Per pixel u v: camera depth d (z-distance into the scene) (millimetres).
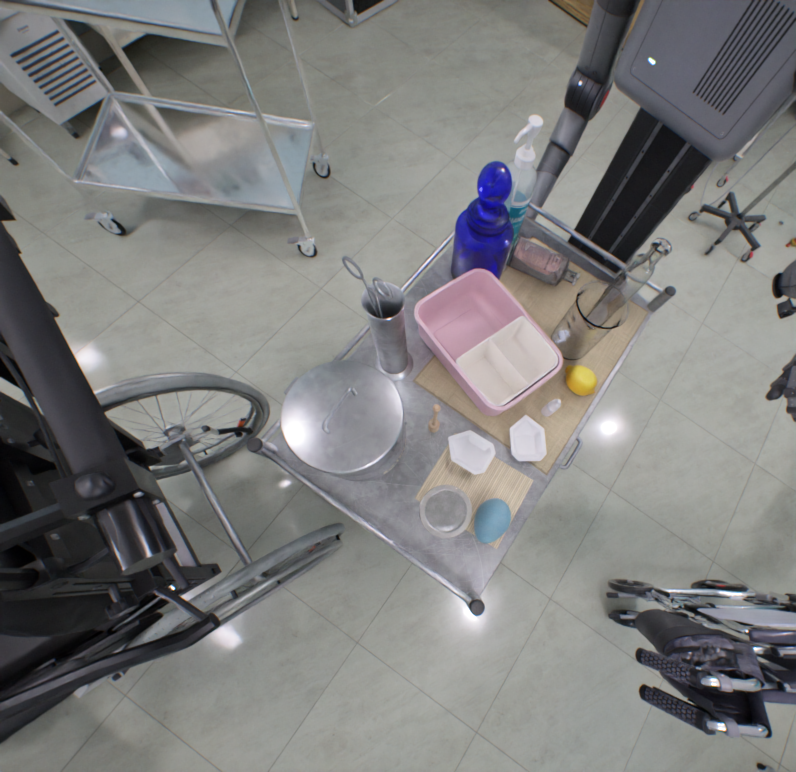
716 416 1634
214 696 1145
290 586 1251
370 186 1726
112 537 278
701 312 1775
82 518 276
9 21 1260
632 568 1411
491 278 568
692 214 1887
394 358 515
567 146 795
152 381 813
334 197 1685
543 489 562
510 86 2018
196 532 1258
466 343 601
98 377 1350
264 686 1168
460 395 584
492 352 562
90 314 1407
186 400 1368
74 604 472
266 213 1618
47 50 1365
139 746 1092
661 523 1473
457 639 1272
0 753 1049
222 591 702
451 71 1991
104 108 1359
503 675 1260
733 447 1603
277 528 1292
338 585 1270
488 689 1244
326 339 1500
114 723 1098
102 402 764
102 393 763
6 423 455
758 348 1761
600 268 740
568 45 2171
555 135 791
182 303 1463
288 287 1539
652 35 505
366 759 1151
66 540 463
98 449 299
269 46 1875
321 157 1592
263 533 1283
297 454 396
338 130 1789
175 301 1462
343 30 1970
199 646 1174
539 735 1227
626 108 2088
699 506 1512
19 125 1580
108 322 1408
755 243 1803
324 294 1551
